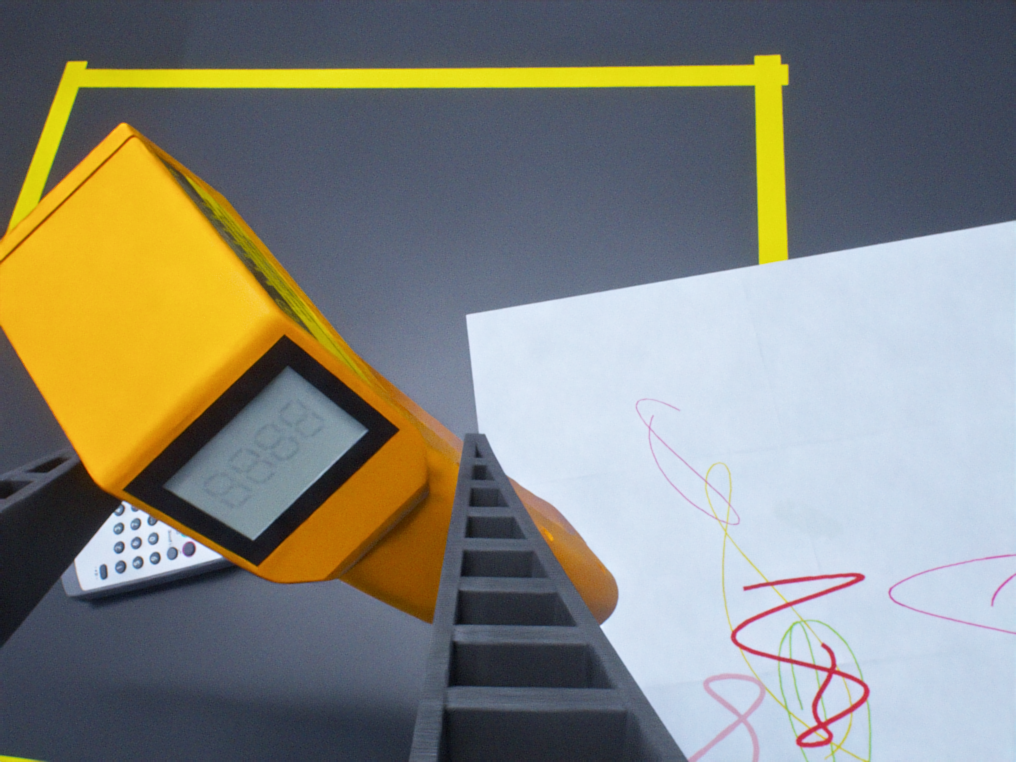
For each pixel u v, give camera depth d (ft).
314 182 1.742
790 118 1.631
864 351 1.426
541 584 0.297
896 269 1.475
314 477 0.422
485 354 1.529
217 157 1.805
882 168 1.559
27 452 1.591
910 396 1.385
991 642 1.230
